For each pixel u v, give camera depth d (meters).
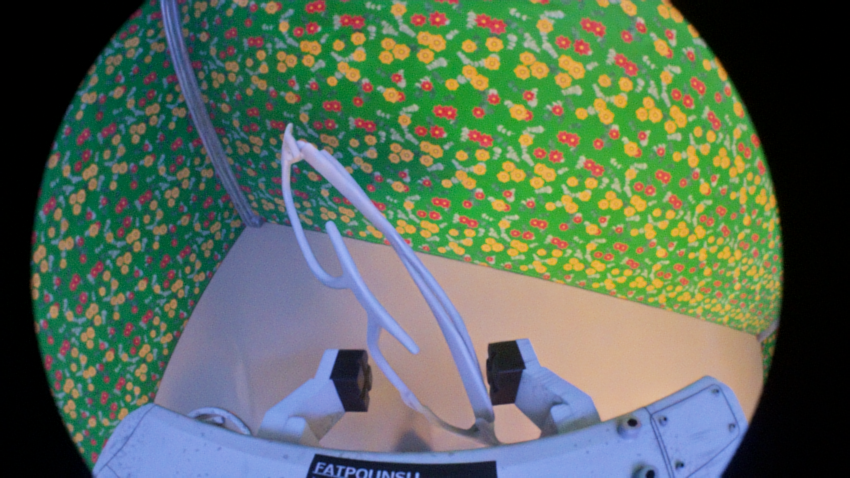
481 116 0.250
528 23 0.156
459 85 0.229
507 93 0.221
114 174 0.202
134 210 0.254
